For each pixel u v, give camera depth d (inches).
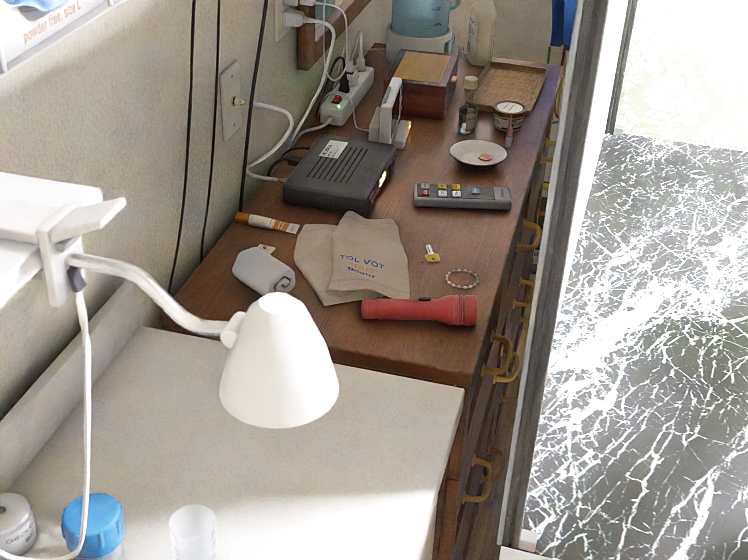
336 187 65.05
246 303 56.32
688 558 45.68
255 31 64.47
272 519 40.58
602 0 31.50
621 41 80.57
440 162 72.36
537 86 84.93
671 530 47.10
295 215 65.05
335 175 66.50
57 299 26.94
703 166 80.48
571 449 51.62
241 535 39.80
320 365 26.36
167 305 26.79
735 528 47.34
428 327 54.94
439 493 57.53
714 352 59.17
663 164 80.54
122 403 46.34
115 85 47.39
